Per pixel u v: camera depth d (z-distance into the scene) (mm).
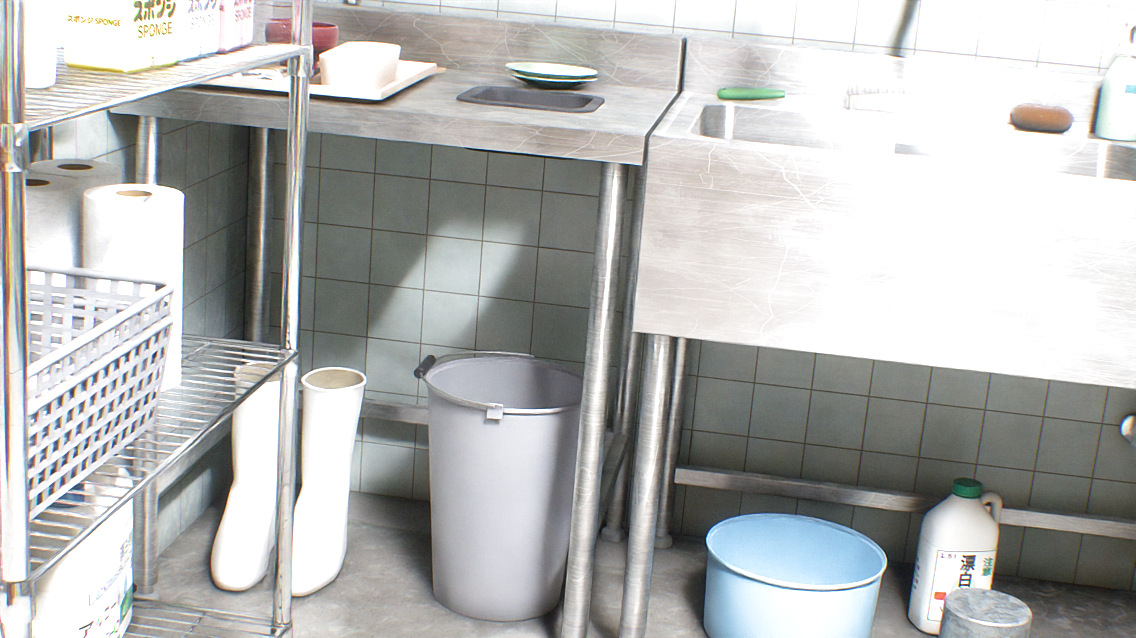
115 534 1854
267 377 1897
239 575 2505
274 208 2849
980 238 2074
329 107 2163
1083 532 2703
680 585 2668
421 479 2936
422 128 2150
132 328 1581
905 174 2068
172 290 1662
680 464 2802
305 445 2613
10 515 1285
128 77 1533
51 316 1718
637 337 2734
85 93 1406
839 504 2826
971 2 2580
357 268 2853
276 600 2095
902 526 2819
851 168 2077
